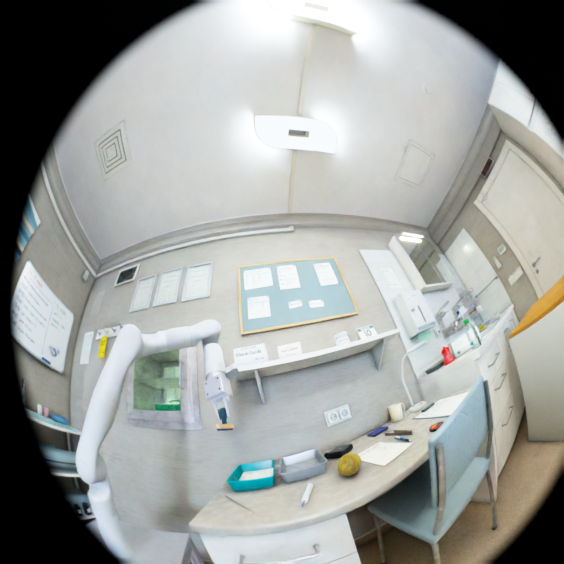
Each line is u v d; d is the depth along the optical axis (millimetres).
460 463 225
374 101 754
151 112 370
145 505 277
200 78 365
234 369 504
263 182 1253
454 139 921
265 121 770
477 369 561
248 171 1130
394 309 1292
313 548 178
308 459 656
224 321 1032
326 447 764
